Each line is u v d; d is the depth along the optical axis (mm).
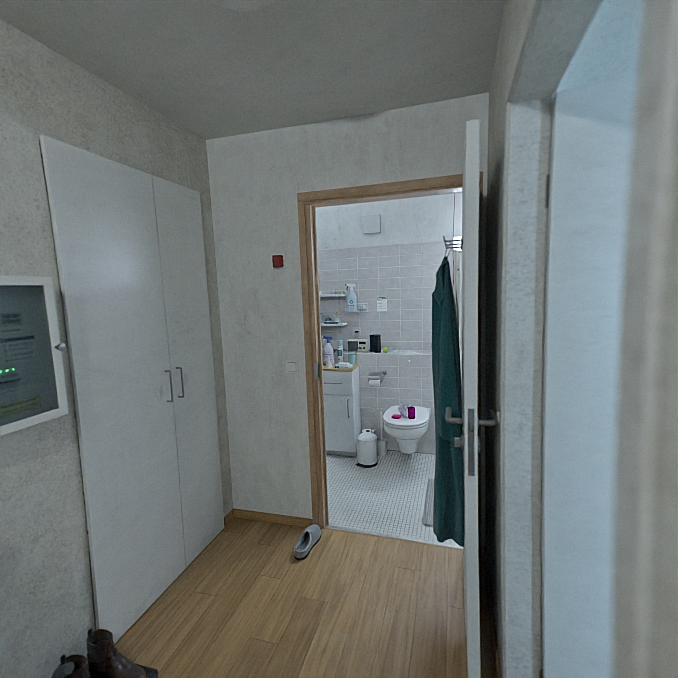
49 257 1505
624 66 1181
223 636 1789
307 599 1969
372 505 2768
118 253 1774
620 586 345
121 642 1793
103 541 1710
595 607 1179
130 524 1844
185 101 1940
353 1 1315
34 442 1455
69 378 1577
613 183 1037
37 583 1478
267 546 2376
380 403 3640
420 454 3565
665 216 277
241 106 2003
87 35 1456
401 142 2103
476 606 1380
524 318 1178
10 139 1390
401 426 3033
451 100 2012
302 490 2533
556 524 1183
